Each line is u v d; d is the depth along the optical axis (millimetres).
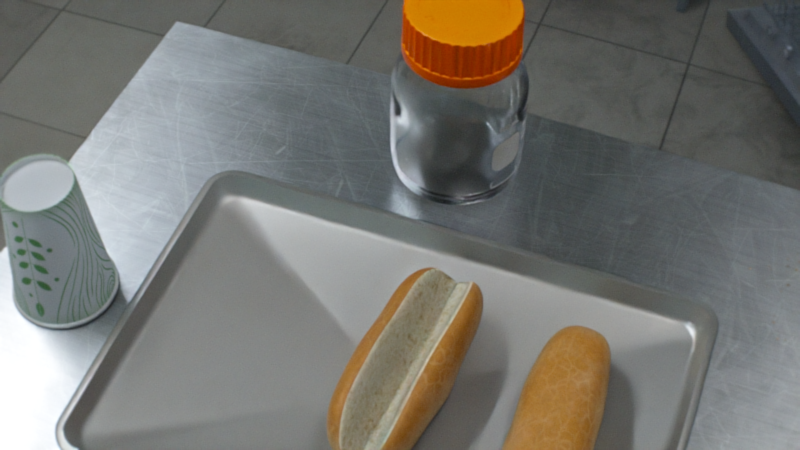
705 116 2352
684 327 906
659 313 912
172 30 1120
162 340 898
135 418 855
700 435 849
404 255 950
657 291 907
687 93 2393
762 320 912
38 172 862
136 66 2436
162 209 981
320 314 914
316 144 1027
